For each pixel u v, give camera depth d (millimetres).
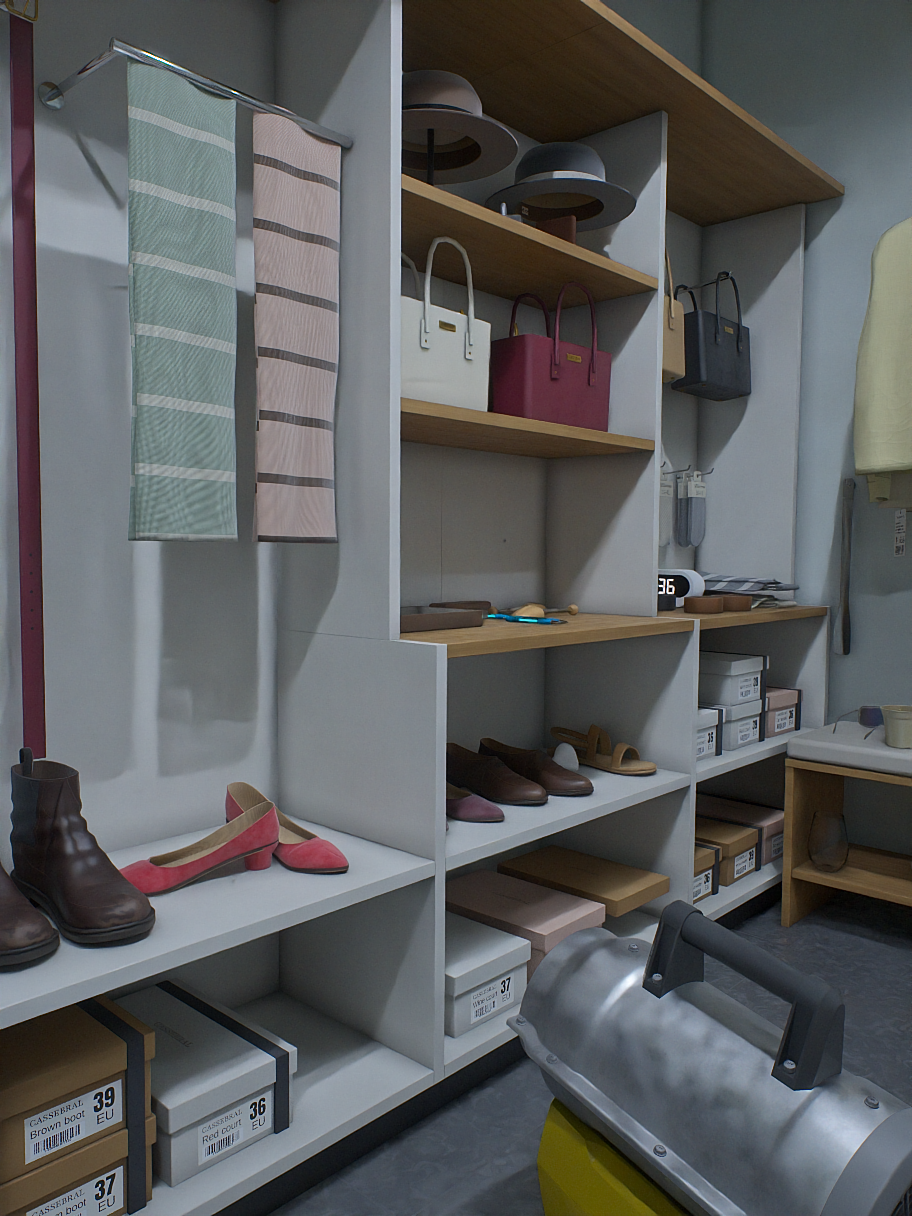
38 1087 1023
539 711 2196
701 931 1096
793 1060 996
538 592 2171
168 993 1438
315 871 1334
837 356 2439
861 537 2417
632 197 1838
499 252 1720
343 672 1522
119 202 1391
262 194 1343
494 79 1816
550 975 1217
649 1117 1041
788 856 2216
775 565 2531
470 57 1735
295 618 1601
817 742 2158
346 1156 1351
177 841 1484
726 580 2430
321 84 1498
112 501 1406
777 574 2529
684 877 1975
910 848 2368
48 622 1345
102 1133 1083
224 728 1568
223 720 1566
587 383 1926
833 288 2439
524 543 2125
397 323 1426
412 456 1856
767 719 2336
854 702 2447
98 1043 1092
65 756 1372
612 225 2027
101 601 1401
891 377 1971
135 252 1210
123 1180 1105
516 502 2097
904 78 2303
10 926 1032
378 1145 1397
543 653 2197
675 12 2549
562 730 2106
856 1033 1737
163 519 1245
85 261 1358
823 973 1984
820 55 2437
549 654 2190
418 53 1723
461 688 1994
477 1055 1492
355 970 1533
